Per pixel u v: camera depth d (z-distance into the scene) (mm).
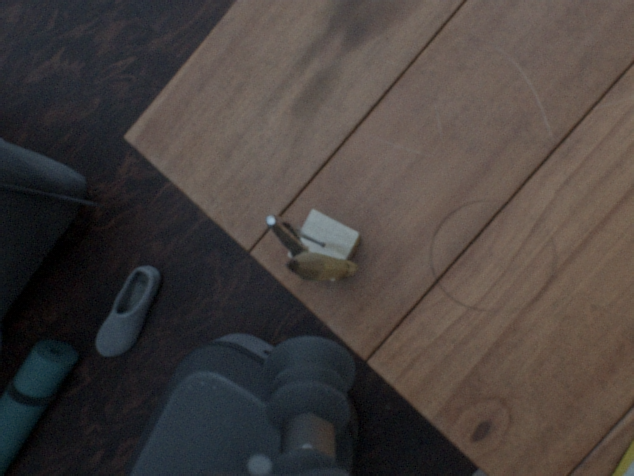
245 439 745
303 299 238
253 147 251
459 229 228
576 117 223
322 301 236
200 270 1064
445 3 240
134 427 1055
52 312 1121
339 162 242
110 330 1024
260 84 254
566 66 226
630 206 215
